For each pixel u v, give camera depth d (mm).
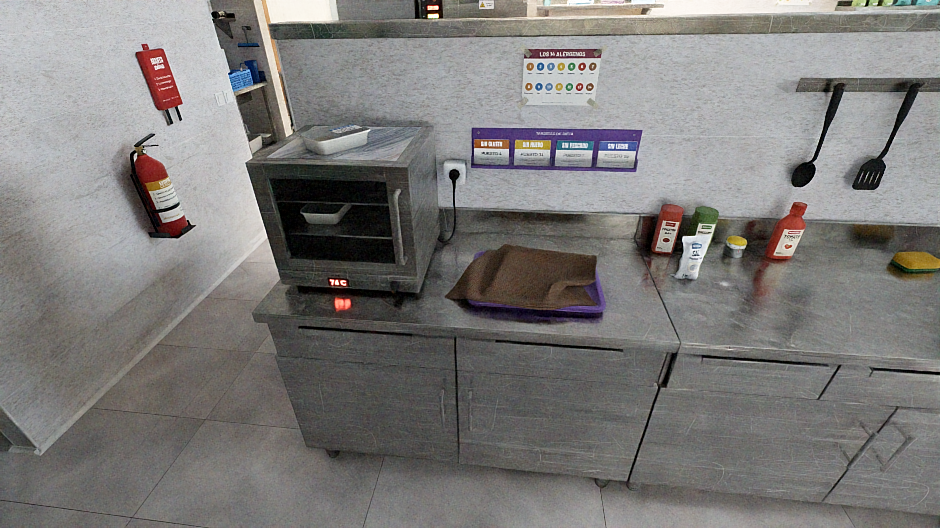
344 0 3595
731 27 1253
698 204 1558
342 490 1718
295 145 1293
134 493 1726
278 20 6193
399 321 1254
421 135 1363
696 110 1391
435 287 1395
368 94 1497
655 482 1548
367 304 1326
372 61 1437
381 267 1306
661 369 1290
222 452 1873
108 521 1636
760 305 1282
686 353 1173
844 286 1353
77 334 2034
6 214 1725
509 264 1460
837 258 1491
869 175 1392
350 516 1632
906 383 1170
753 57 1293
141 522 1630
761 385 1239
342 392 1501
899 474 1364
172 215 2359
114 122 2165
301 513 1646
